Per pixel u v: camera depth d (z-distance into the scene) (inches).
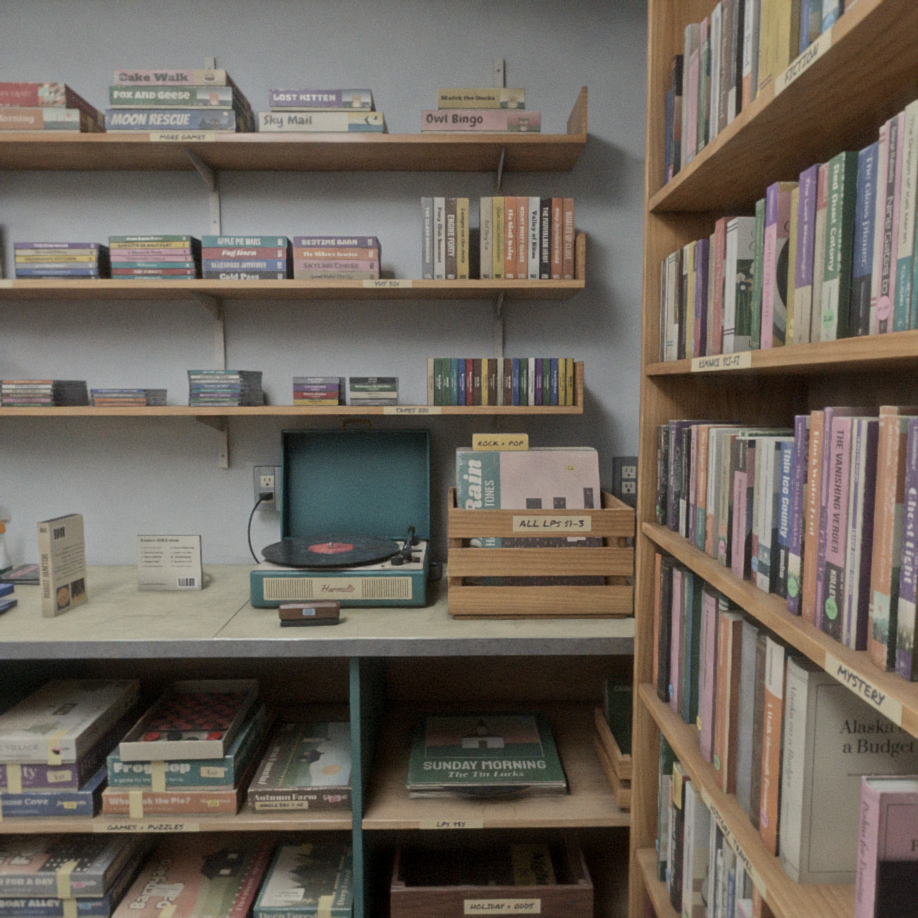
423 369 71.75
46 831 53.51
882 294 22.93
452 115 61.19
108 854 56.63
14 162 66.40
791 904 28.47
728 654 35.69
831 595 25.91
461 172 69.95
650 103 46.14
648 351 47.68
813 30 27.71
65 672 69.51
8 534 72.75
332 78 68.92
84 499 72.52
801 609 28.35
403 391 71.94
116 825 53.53
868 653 24.42
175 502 72.69
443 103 61.43
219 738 56.17
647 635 49.58
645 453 48.35
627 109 69.60
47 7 67.92
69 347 71.03
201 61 68.59
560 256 64.50
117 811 54.14
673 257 44.69
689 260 42.47
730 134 33.10
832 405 45.07
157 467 72.32
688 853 41.92
